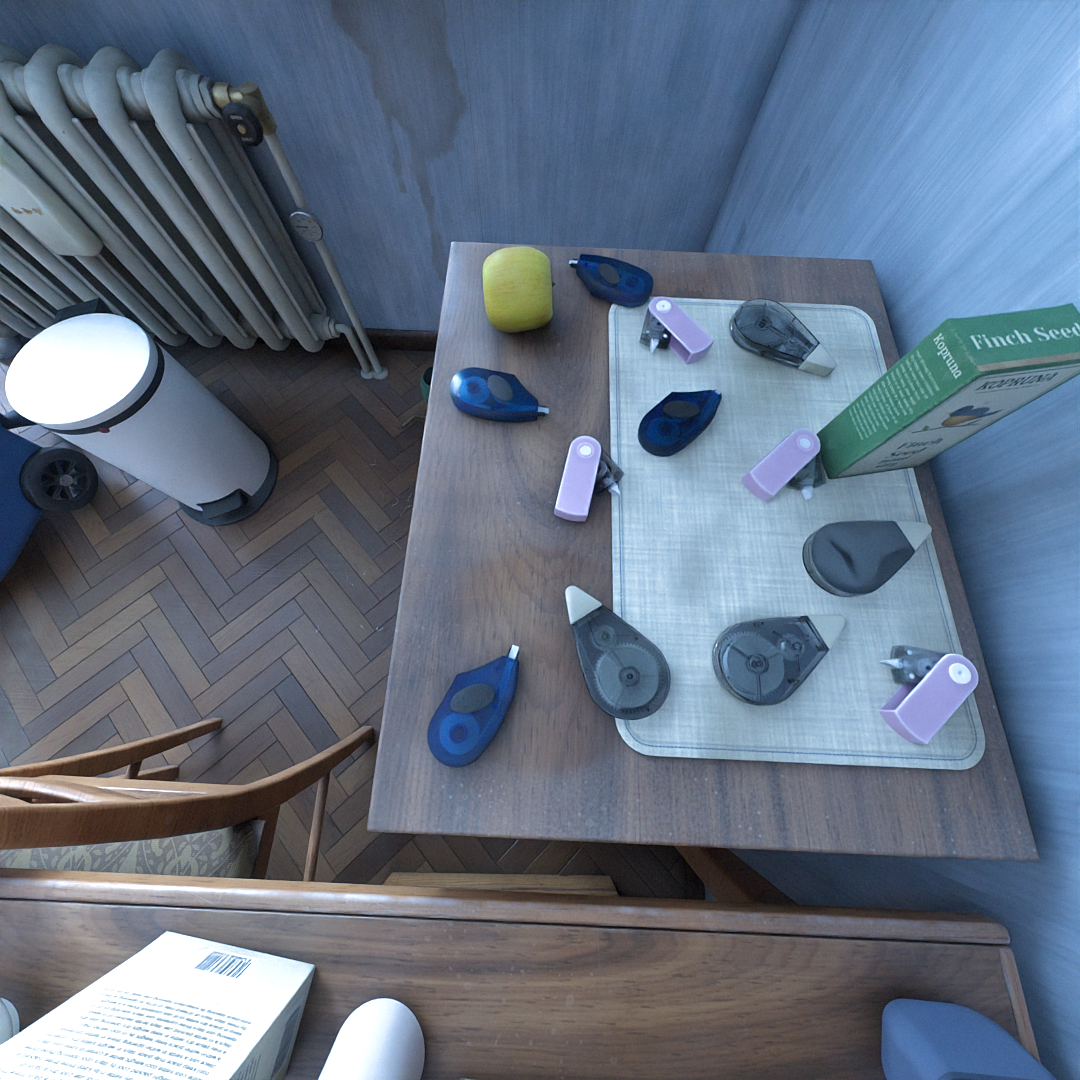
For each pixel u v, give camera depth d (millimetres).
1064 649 306
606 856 952
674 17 693
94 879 312
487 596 345
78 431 821
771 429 394
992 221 369
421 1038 275
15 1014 282
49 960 292
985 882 351
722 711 316
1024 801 326
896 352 428
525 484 377
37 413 797
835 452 364
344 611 1117
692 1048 282
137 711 1034
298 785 699
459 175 920
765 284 455
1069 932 296
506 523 365
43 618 1102
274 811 632
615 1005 288
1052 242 325
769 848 292
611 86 774
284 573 1147
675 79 762
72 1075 195
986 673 330
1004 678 344
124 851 548
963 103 400
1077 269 309
